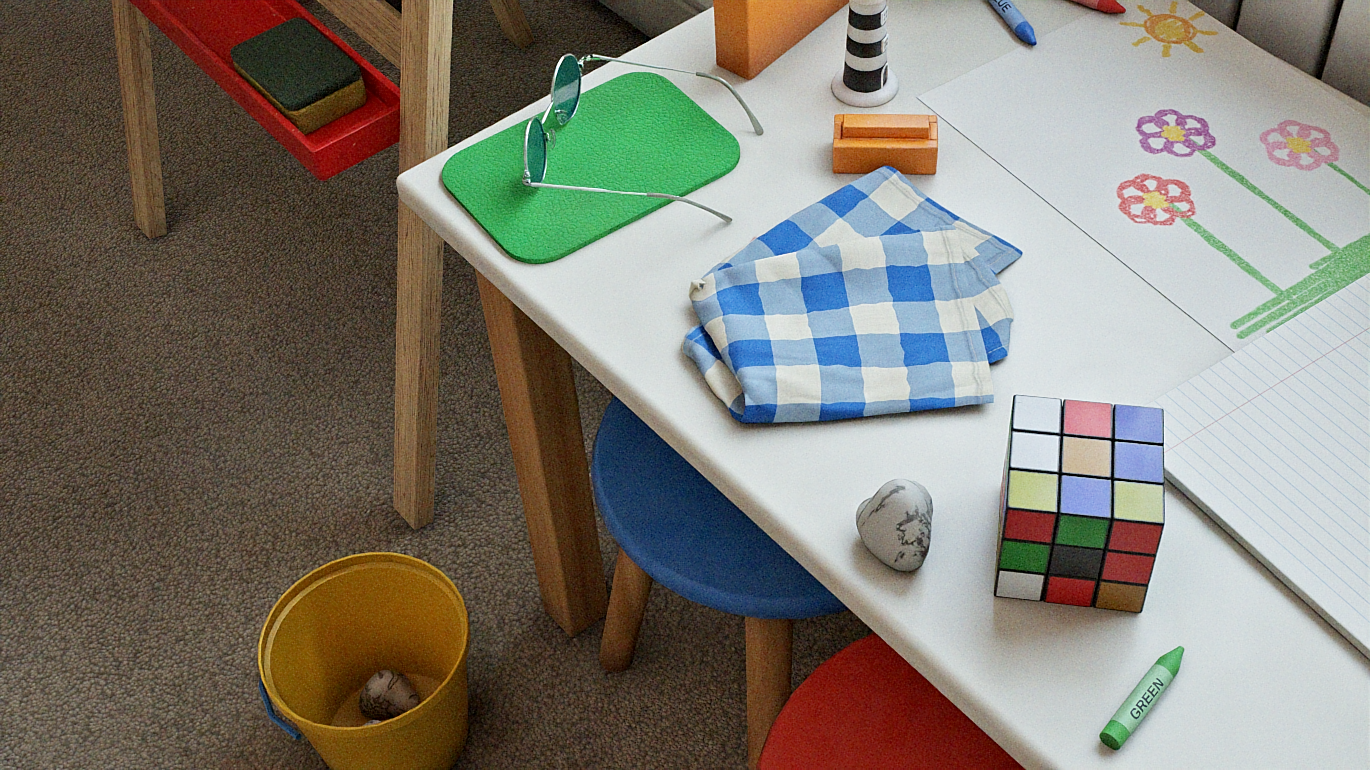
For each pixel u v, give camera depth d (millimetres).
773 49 1124
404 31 1201
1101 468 795
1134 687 798
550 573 1354
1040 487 790
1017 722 789
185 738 1363
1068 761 774
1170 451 880
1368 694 789
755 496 888
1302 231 995
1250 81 1090
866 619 847
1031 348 946
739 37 1099
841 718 1012
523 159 1073
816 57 1133
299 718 1207
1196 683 798
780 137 1080
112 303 1706
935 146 1032
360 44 1975
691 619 1413
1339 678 795
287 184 1814
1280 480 864
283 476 1542
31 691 1401
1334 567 827
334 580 1305
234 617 1440
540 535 1322
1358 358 916
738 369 920
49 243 1772
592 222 1030
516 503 1506
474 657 1400
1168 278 976
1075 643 816
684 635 1403
